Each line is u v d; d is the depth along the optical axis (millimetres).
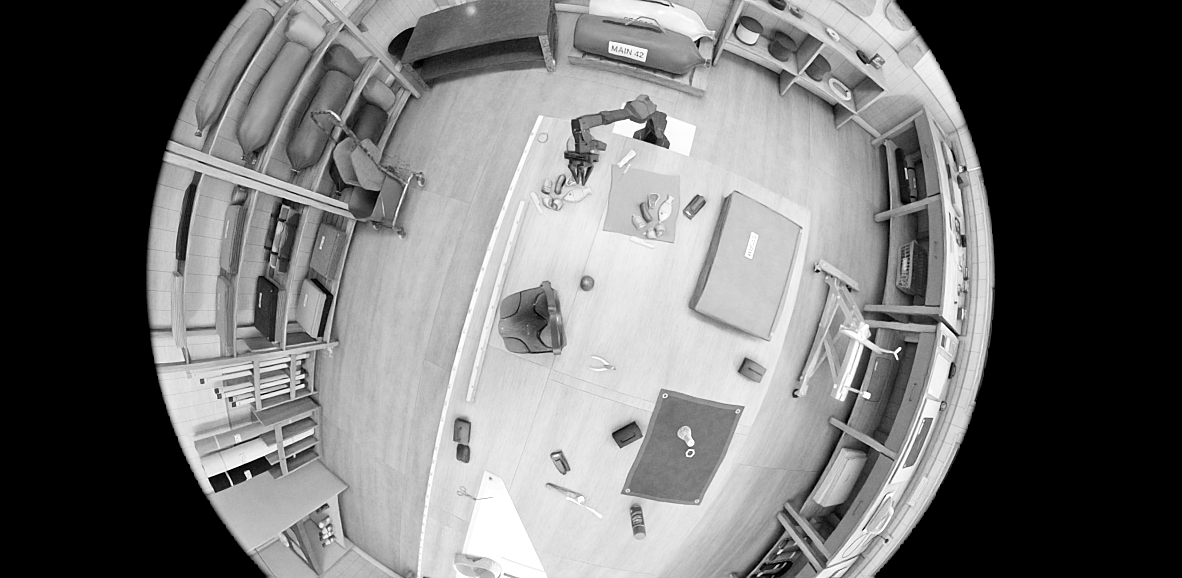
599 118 887
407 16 1811
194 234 736
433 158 2017
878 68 912
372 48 1355
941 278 786
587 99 1913
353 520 1983
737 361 1143
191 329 746
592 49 1687
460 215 1964
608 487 1171
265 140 954
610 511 1161
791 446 1620
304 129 1235
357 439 1992
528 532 1195
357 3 1239
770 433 1653
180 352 606
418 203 2009
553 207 1250
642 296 1203
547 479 1202
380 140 1938
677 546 1105
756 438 1665
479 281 1279
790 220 1050
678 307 1185
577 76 1932
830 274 1587
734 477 1661
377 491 1954
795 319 1683
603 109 1896
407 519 1910
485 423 1246
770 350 1127
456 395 1267
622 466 1171
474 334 1270
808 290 1680
